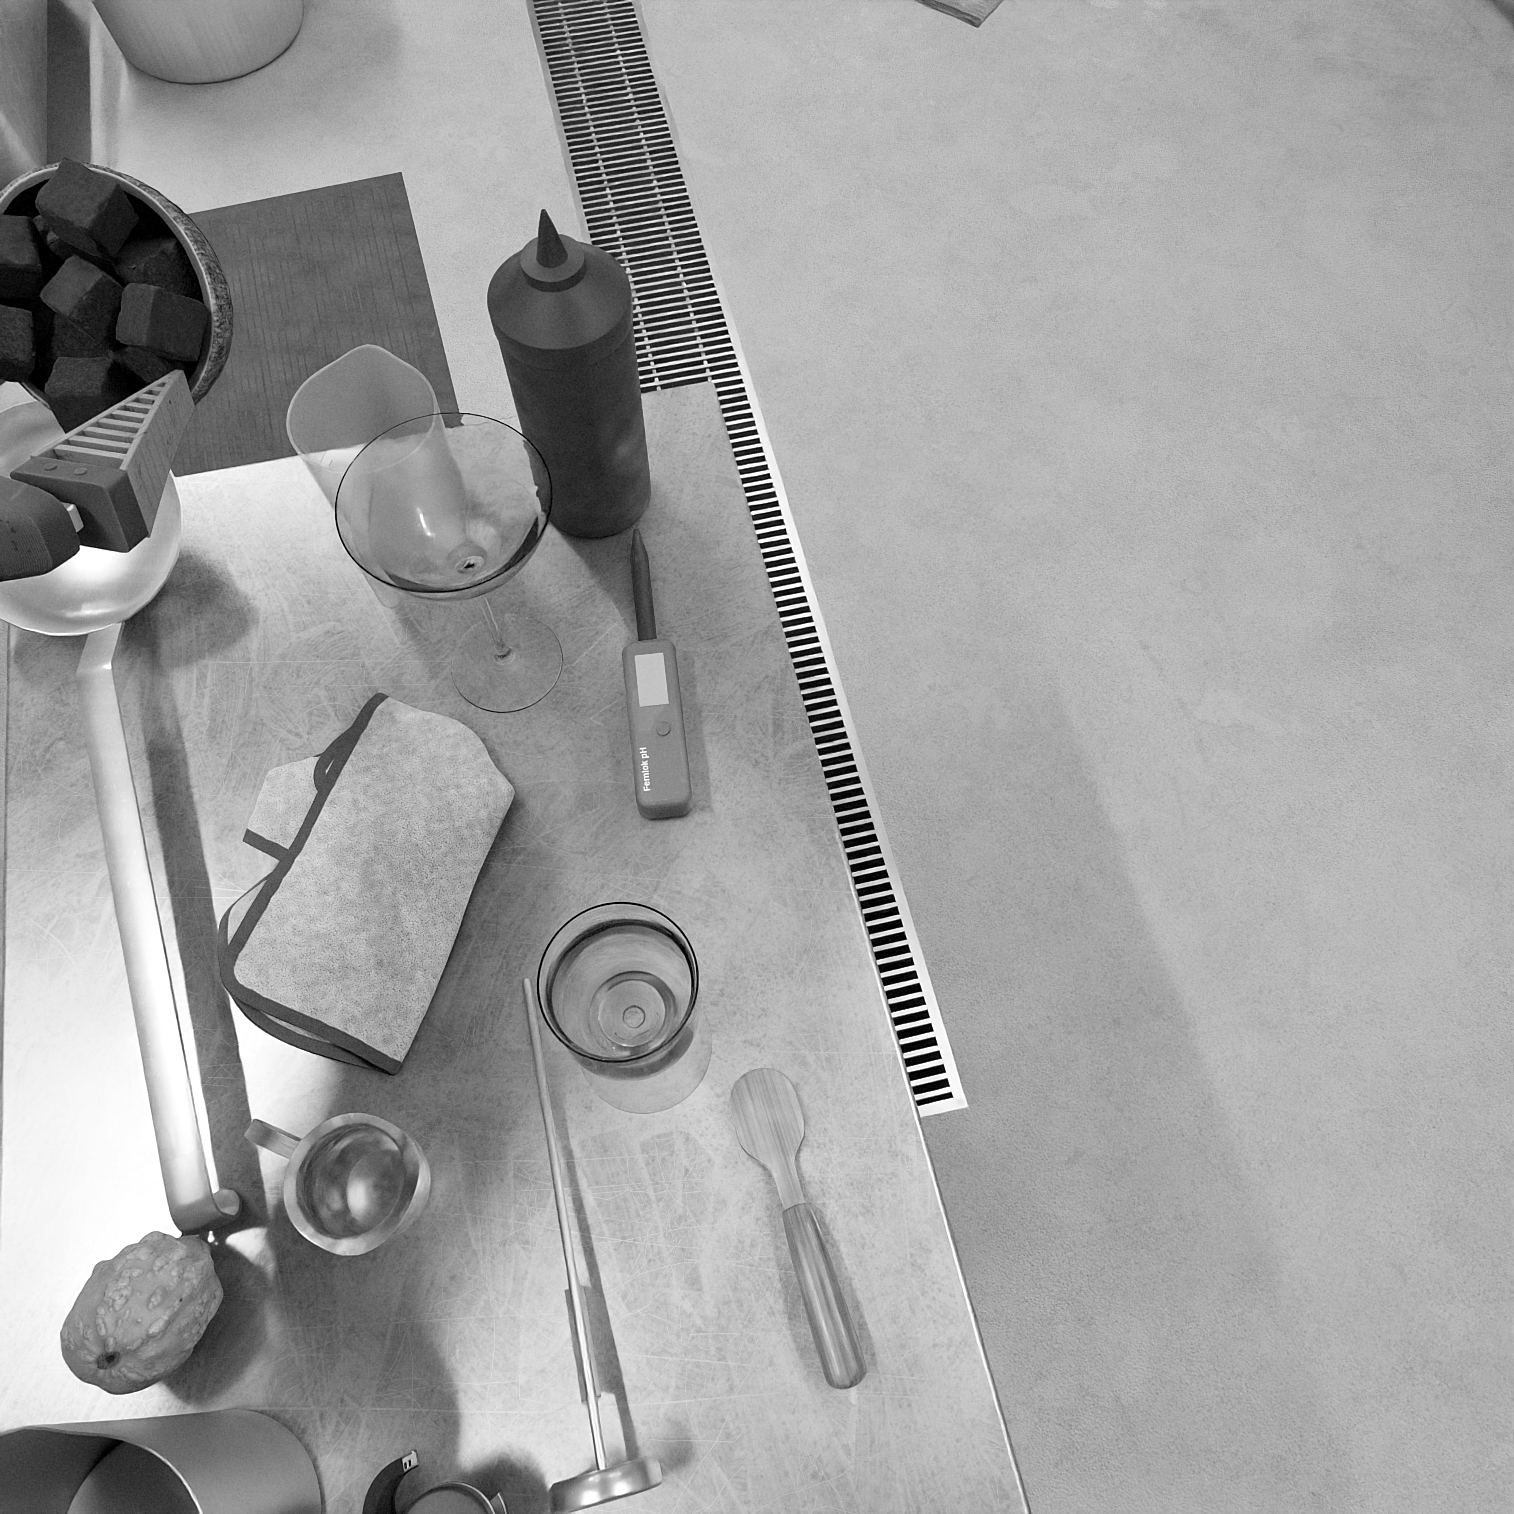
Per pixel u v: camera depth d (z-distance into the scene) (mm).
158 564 784
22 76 2048
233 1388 603
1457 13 2356
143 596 779
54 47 2290
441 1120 655
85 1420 596
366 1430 595
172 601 787
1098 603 1807
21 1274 623
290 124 2210
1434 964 1587
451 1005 681
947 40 2314
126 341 488
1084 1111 1508
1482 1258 1442
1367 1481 1347
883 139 2204
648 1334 614
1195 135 2213
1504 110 2246
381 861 689
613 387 684
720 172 2167
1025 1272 1432
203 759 741
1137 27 2333
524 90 2251
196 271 500
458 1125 654
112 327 501
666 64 2282
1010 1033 1547
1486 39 2325
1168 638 1784
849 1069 668
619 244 2098
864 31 2323
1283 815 1671
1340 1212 1462
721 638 778
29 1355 608
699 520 815
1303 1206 1464
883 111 2234
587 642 776
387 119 2217
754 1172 646
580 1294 603
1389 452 1924
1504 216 2136
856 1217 637
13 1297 619
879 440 1927
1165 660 1769
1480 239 2113
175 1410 598
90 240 479
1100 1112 1507
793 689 763
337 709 756
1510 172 2180
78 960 690
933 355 1999
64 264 495
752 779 738
